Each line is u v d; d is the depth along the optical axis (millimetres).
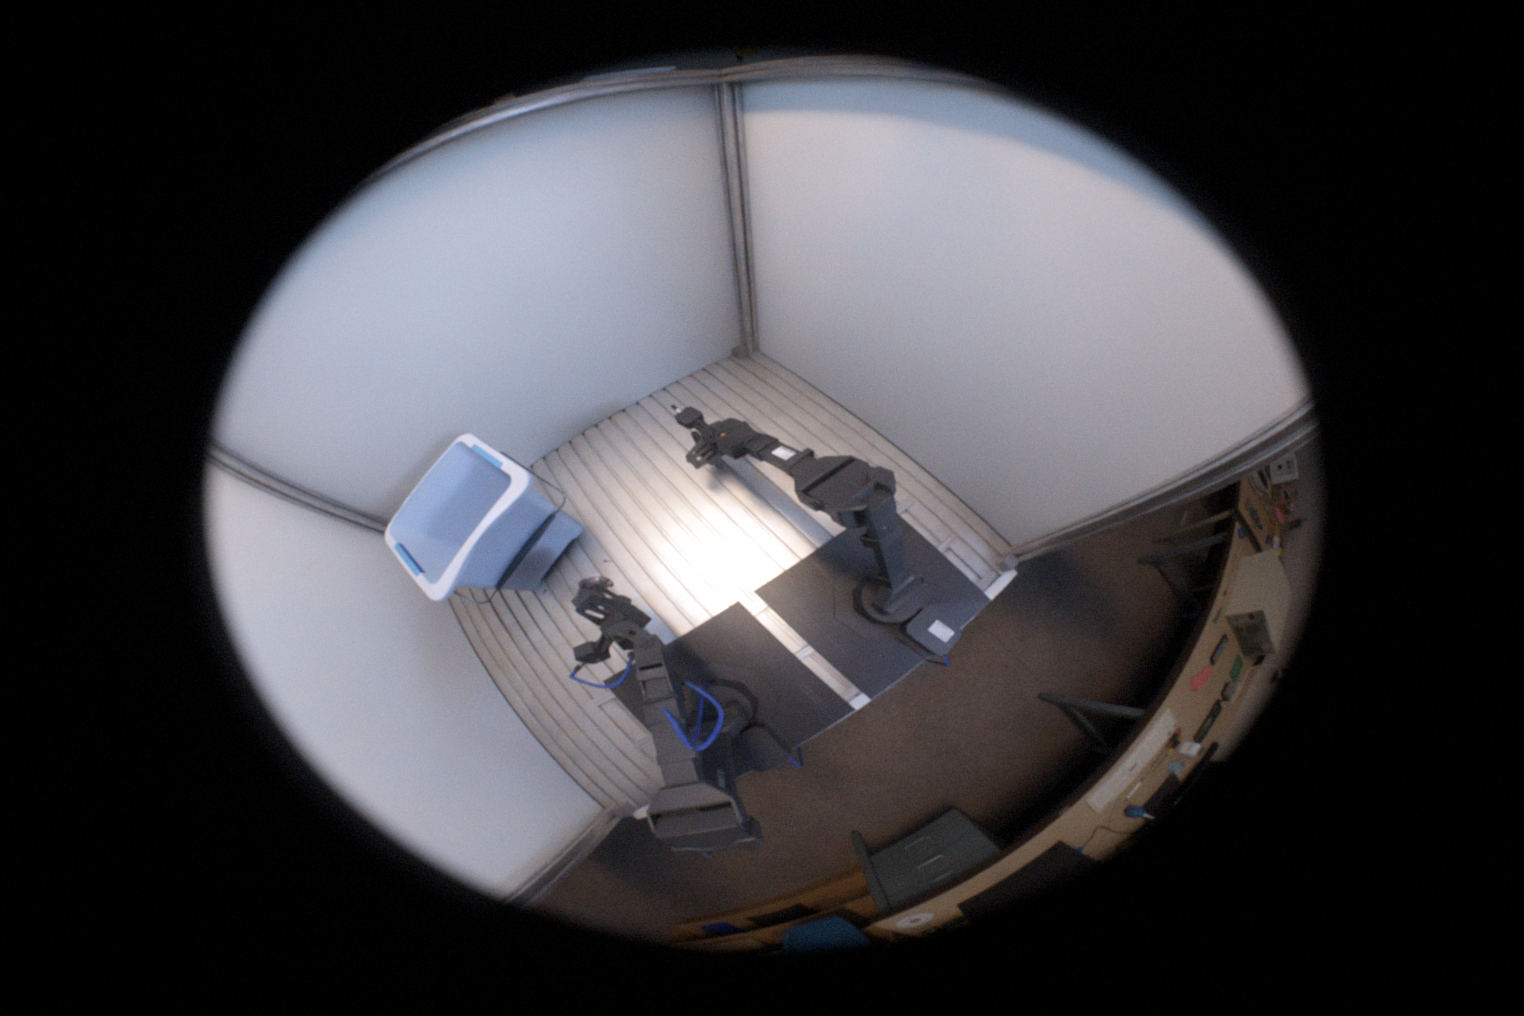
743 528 847
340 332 294
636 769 595
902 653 687
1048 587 1462
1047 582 1473
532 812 380
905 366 684
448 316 444
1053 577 1482
